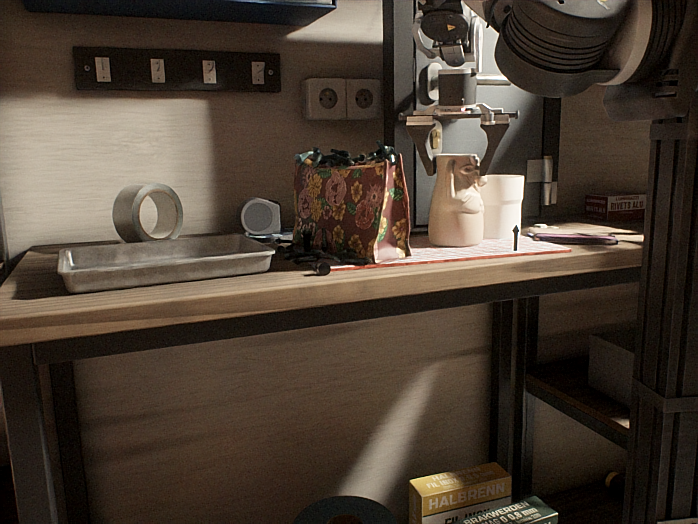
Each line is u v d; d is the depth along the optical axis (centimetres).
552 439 159.9
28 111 101.8
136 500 120.3
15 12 98.7
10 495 100.1
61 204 106.1
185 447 122.2
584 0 53.0
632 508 72.0
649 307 65.9
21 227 104.4
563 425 160.5
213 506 126.7
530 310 148.8
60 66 102.4
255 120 116.3
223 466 126.0
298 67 117.7
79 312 63.3
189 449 122.6
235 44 112.5
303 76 118.4
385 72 107.8
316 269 77.7
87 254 84.5
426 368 141.0
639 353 68.2
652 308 65.4
